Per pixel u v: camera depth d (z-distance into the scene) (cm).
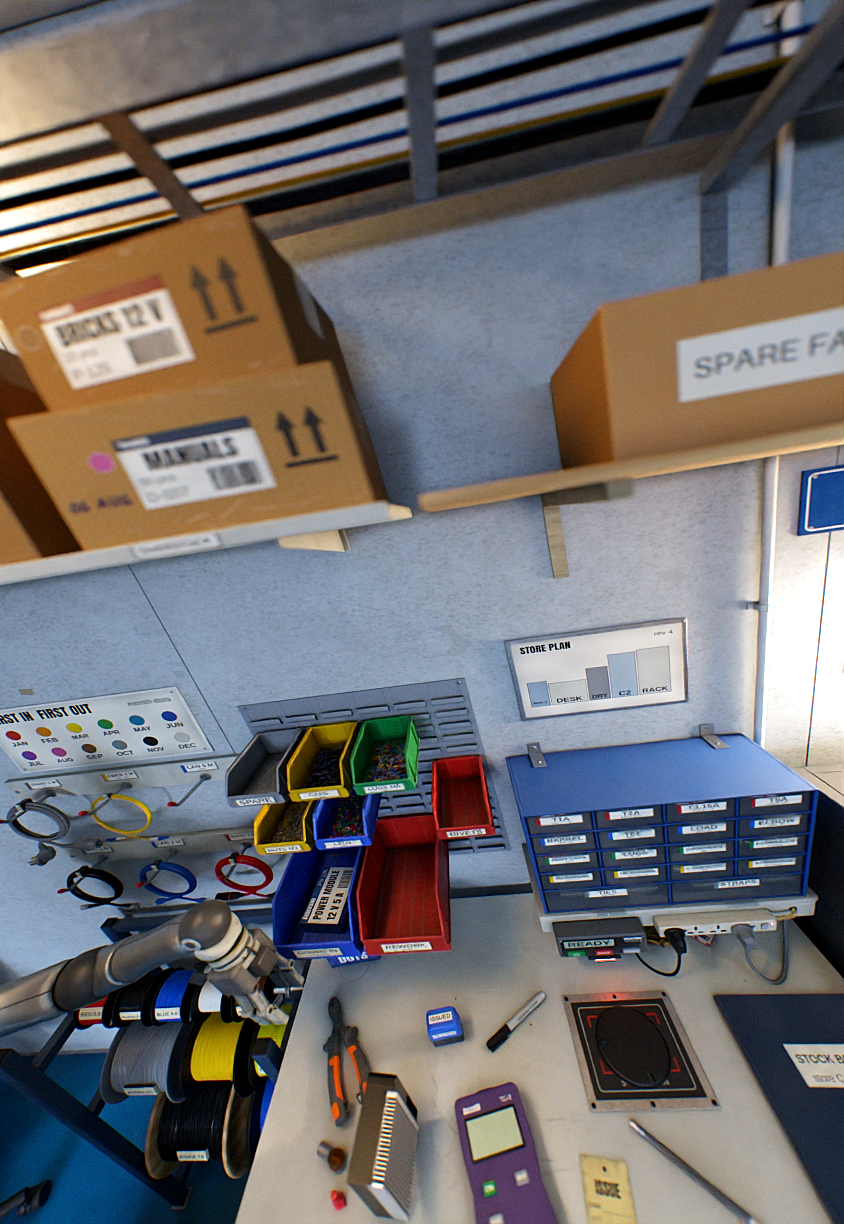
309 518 38.0
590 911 76.4
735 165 45.7
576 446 52.1
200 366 37.1
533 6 44.6
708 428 39.7
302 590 72.0
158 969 113.0
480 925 90.9
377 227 52.3
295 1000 86.7
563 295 54.4
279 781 69.7
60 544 43.7
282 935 75.0
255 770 79.0
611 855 70.8
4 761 90.0
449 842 93.7
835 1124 55.5
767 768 69.5
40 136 34.2
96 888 106.1
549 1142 58.8
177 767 87.2
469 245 52.7
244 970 63.1
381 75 33.9
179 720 83.5
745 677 75.7
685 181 49.6
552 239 52.2
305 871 87.9
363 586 71.3
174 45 30.5
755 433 39.5
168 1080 89.6
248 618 74.5
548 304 54.8
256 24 29.9
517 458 62.4
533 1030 71.5
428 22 29.7
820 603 69.7
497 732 82.5
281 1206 57.0
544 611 72.0
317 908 79.2
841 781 70.1
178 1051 93.6
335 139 49.2
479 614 72.6
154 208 52.3
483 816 74.9
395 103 36.3
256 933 67.8
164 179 38.7
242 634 75.8
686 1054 65.3
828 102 42.4
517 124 40.3
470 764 84.2
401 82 47.2
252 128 49.1
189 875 92.9
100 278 35.1
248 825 95.2
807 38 34.9
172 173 38.4
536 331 56.0
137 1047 94.7
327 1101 66.8
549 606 71.6
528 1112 62.0
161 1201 105.4
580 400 46.9
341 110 48.3
